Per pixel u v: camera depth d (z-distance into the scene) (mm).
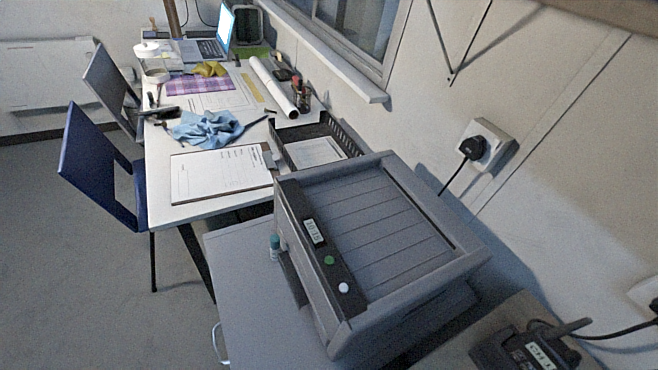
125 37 1676
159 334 1127
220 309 589
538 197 516
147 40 1518
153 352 1079
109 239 1399
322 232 518
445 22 604
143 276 1289
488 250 539
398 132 837
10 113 1662
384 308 429
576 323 327
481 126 552
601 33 383
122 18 1606
